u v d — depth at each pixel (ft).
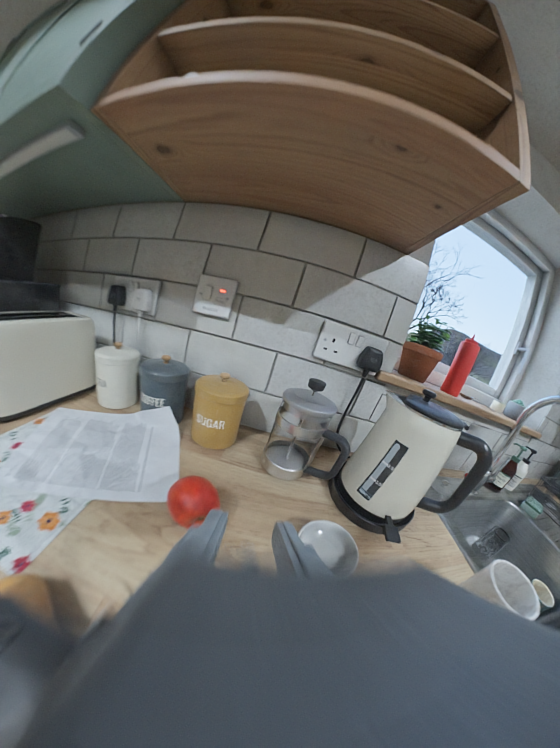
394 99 0.177
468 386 1.849
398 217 0.706
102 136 0.313
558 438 1.370
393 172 0.443
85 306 1.280
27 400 0.688
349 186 0.611
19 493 0.373
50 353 0.790
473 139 0.185
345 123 0.297
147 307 1.180
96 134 0.291
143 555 0.448
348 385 1.354
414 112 0.187
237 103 0.266
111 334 1.346
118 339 1.356
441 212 0.535
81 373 1.064
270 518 0.781
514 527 0.925
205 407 1.034
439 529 0.817
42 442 0.628
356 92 0.184
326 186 0.656
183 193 0.881
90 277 1.184
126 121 0.273
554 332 1.278
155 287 1.180
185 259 1.135
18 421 0.635
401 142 0.302
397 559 0.632
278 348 1.305
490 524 1.148
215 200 0.956
